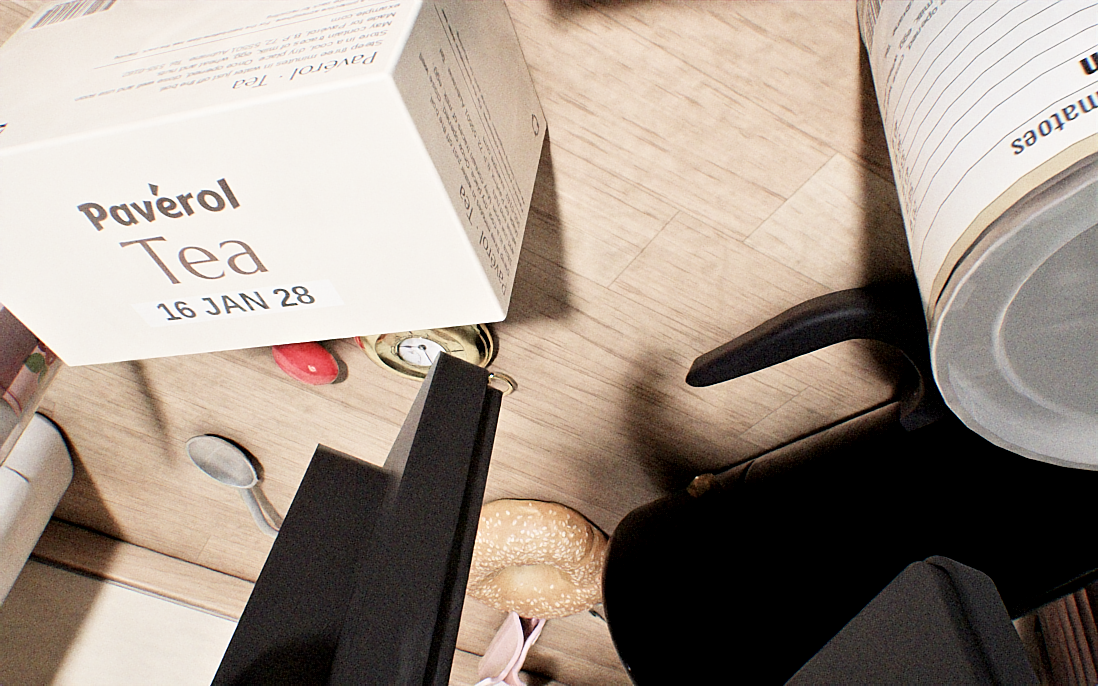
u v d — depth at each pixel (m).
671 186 0.258
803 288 0.283
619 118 0.243
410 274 0.189
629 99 0.238
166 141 0.169
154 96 0.173
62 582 0.475
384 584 0.059
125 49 0.195
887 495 0.271
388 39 0.160
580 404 0.345
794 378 0.317
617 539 0.349
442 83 0.175
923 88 0.154
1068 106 0.120
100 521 0.483
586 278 0.292
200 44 0.185
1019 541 0.250
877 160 0.242
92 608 0.476
